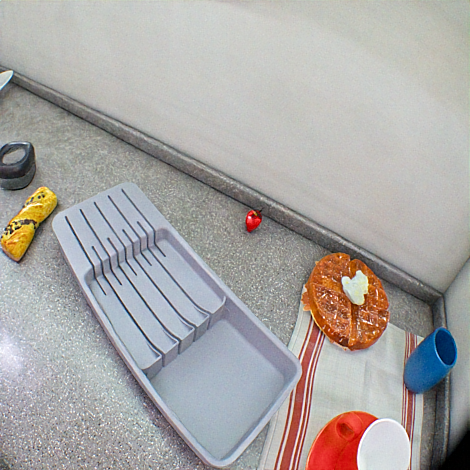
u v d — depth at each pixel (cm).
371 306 44.8
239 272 50.0
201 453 24.5
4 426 22.7
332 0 38.9
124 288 39.8
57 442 24.5
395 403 34.6
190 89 57.7
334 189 53.3
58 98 74.6
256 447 29.9
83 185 56.5
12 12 71.1
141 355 33.4
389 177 46.9
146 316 37.5
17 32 73.9
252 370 36.8
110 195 48.6
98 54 63.7
